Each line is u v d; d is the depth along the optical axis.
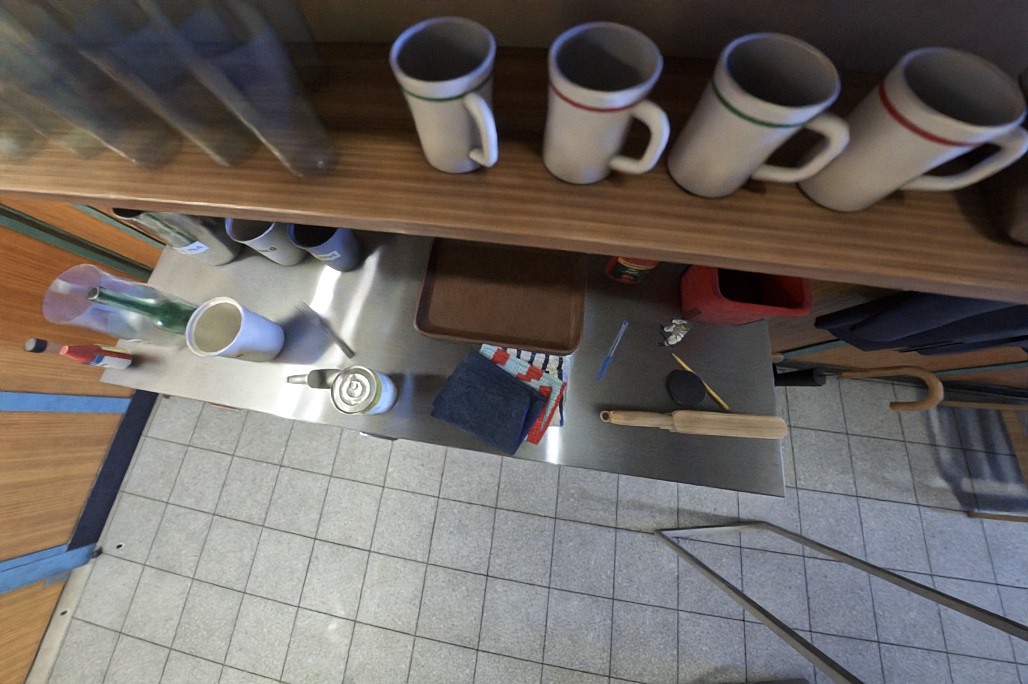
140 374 0.691
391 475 1.427
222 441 1.509
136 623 1.285
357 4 0.354
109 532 1.403
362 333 0.694
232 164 0.340
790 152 0.307
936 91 0.232
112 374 0.694
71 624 1.293
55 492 1.239
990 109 0.211
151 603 1.307
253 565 1.337
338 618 1.263
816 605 1.191
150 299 0.609
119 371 0.696
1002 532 1.224
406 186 0.316
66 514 1.279
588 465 0.590
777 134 0.221
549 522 1.337
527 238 0.300
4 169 0.362
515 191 0.308
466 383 0.611
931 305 0.546
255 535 1.374
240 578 1.323
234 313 0.637
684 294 0.659
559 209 0.299
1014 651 1.105
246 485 1.441
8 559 1.120
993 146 0.270
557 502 1.359
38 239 1.118
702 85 0.340
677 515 1.318
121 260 1.390
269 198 0.322
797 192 0.292
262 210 0.320
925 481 1.299
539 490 1.378
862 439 1.365
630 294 0.690
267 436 1.507
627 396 0.624
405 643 1.227
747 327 0.654
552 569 1.283
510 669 1.185
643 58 0.238
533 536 1.324
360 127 0.346
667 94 0.338
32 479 1.168
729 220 0.286
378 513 1.380
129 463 1.494
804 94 0.232
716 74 0.224
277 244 0.674
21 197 0.367
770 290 0.583
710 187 0.281
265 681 1.206
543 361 0.645
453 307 0.675
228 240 0.736
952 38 0.297
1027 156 0.247
